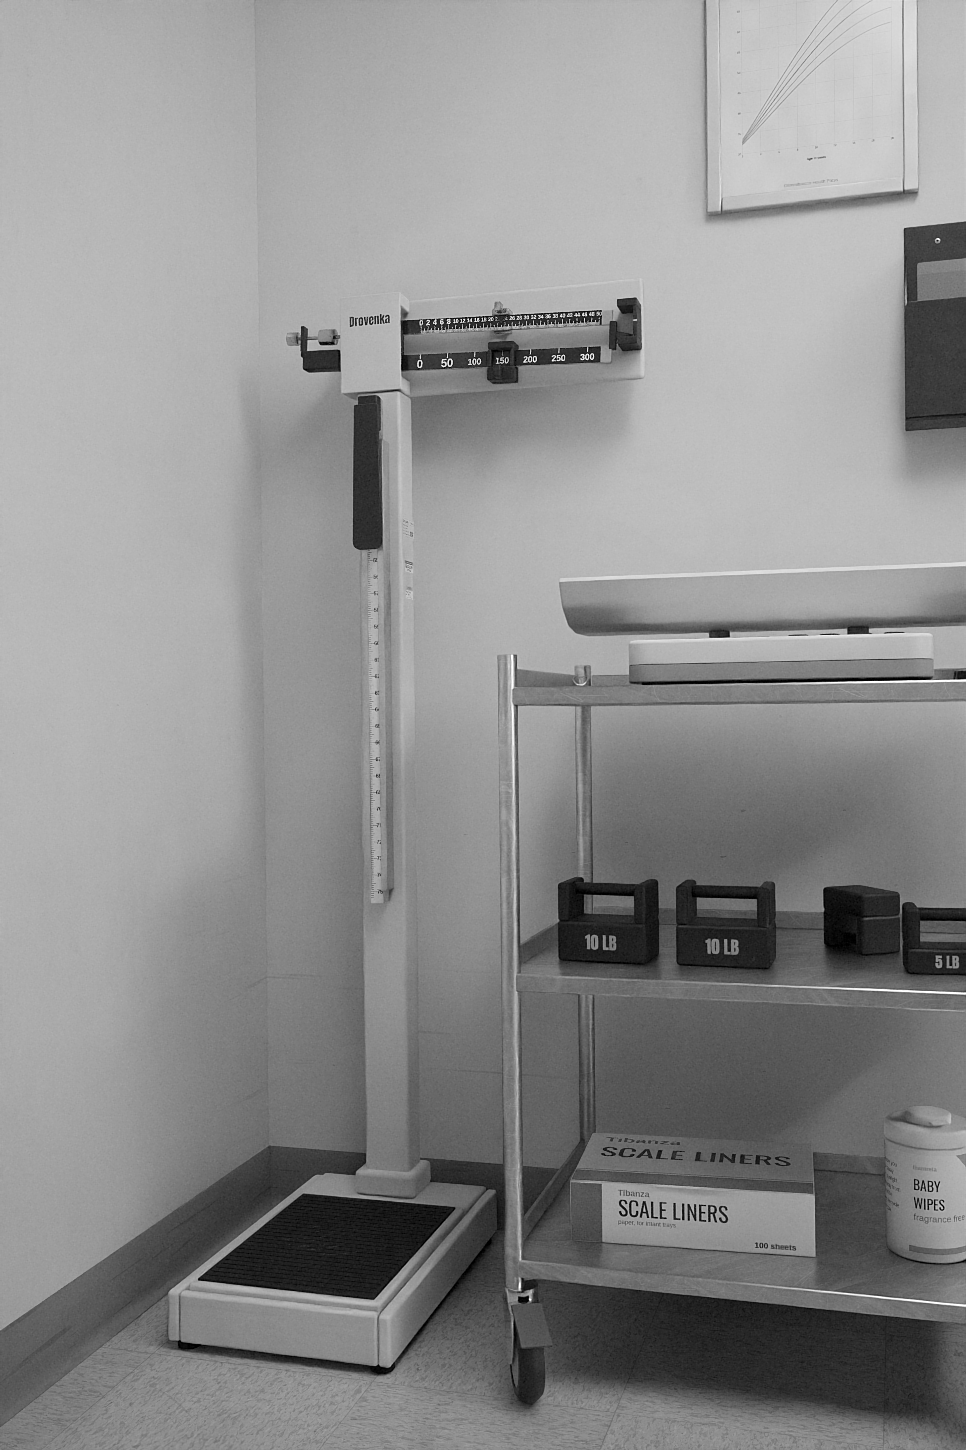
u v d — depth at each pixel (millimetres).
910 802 2144
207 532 2248
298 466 2418
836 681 1826
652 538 2249
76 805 1885
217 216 2292
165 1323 1975
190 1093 2179
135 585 2035
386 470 2219
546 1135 2308
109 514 1970
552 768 2299
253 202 2421
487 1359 1853
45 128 1831
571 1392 1760
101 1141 1936
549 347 2203
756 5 2183
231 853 2318
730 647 1727
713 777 2226
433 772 2356
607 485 2269
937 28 2122
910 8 2117
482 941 2335
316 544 2410
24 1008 1770
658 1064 2255
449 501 2343
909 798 2144
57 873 1841
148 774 2065
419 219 2353
